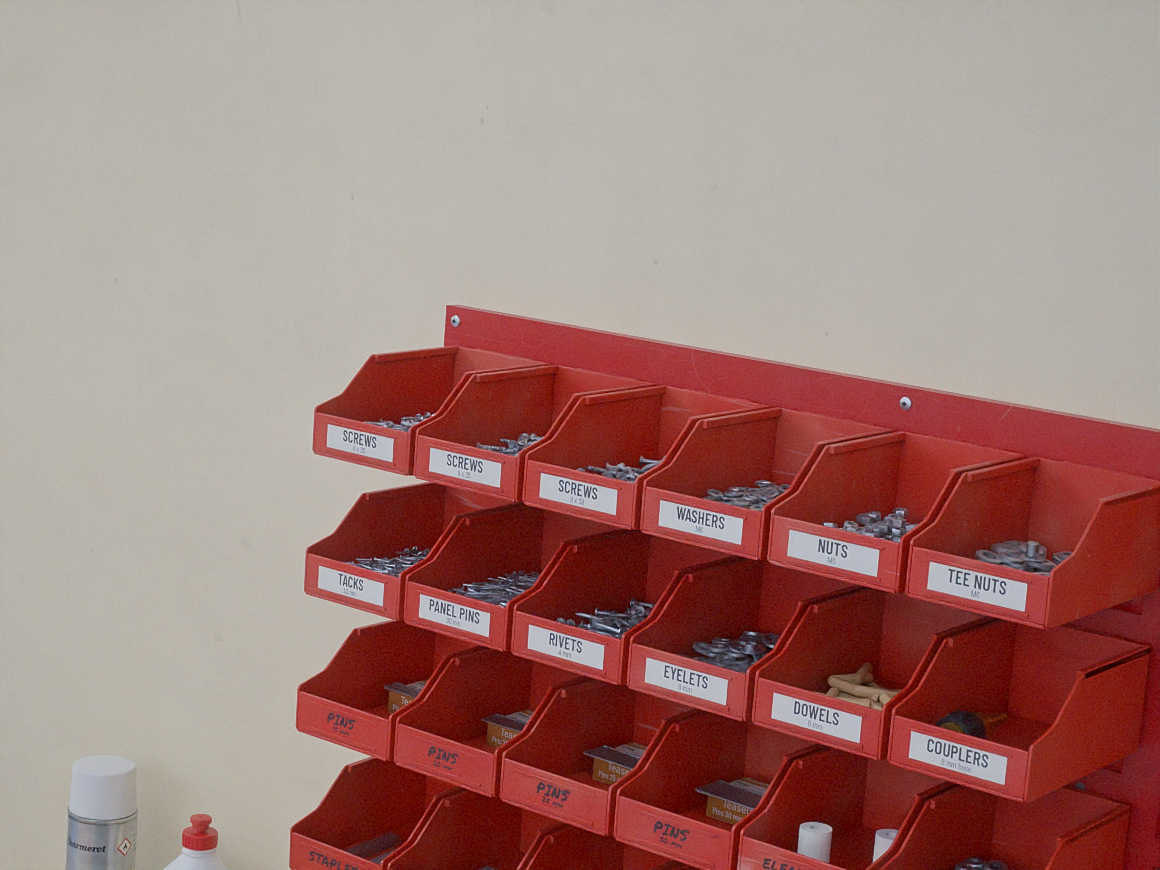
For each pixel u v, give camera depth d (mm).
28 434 2345
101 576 2294
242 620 2174
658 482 1645
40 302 2315
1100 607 1508
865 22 1707
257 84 2101
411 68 1984
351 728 1833
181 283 2185
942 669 1566
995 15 1641
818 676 1653
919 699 1547
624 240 1860
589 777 1804
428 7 1967
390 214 2014
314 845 1873
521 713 1886
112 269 2244
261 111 2100
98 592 2299
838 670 1674
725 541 1596
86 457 2292
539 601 1739
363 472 2061
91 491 2292
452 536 1816
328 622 2104
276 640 2148
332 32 2038
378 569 1869
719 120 1794
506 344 1925
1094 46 1597
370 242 2031
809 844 1623
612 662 1666
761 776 1793
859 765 1722
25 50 2296
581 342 1876
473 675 1866
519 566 1889
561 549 1762
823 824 1640
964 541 1560
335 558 1874
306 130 2068
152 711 2264
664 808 1723
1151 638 1592
